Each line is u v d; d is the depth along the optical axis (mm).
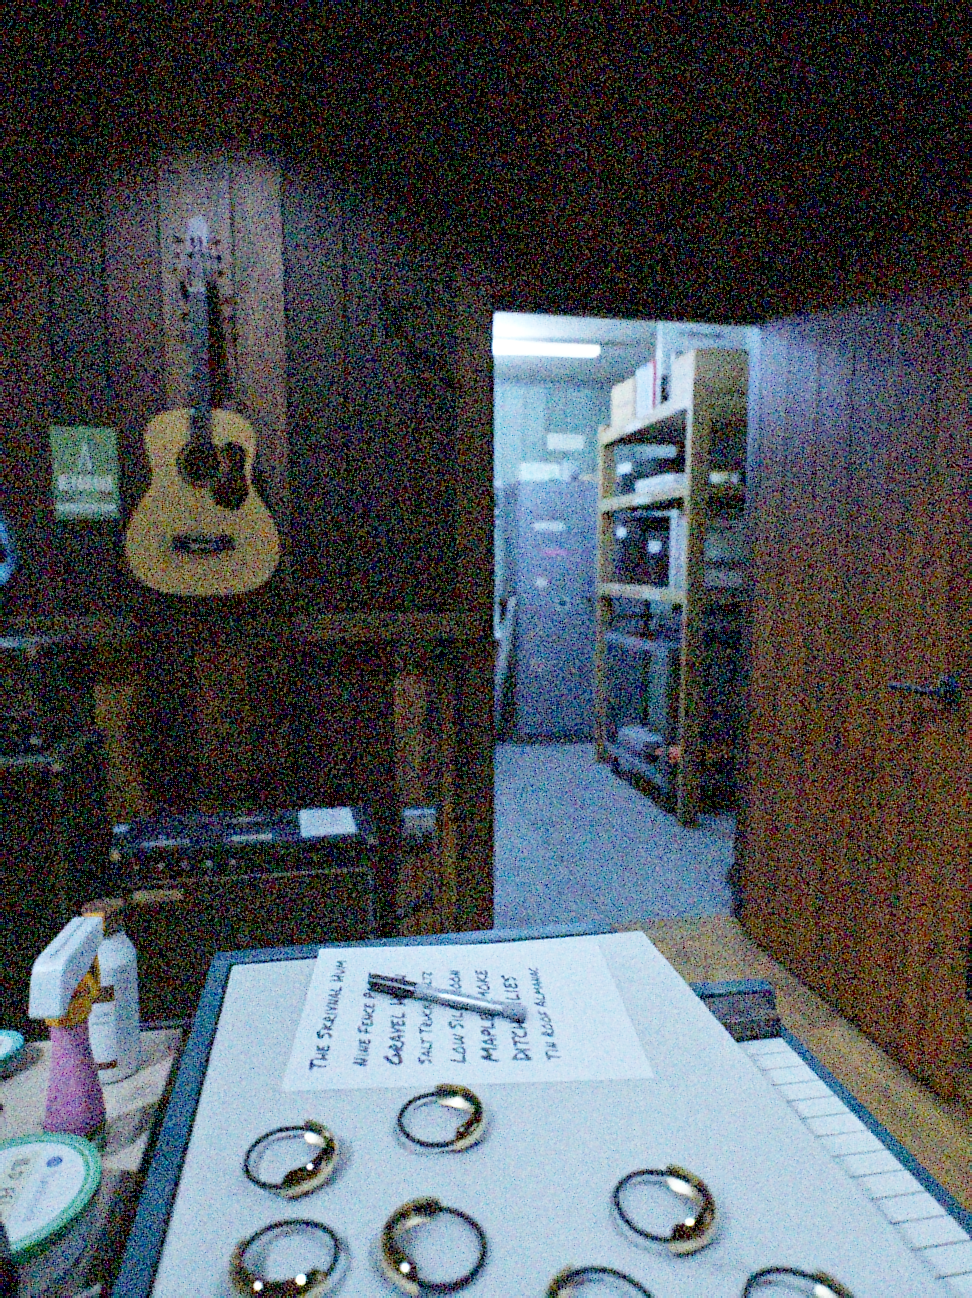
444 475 2429
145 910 2050
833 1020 2234
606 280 2436
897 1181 649
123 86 2175
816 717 2327
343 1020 688
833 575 2238
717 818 4000
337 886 2130
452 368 2401
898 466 1986
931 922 1915
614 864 3392
